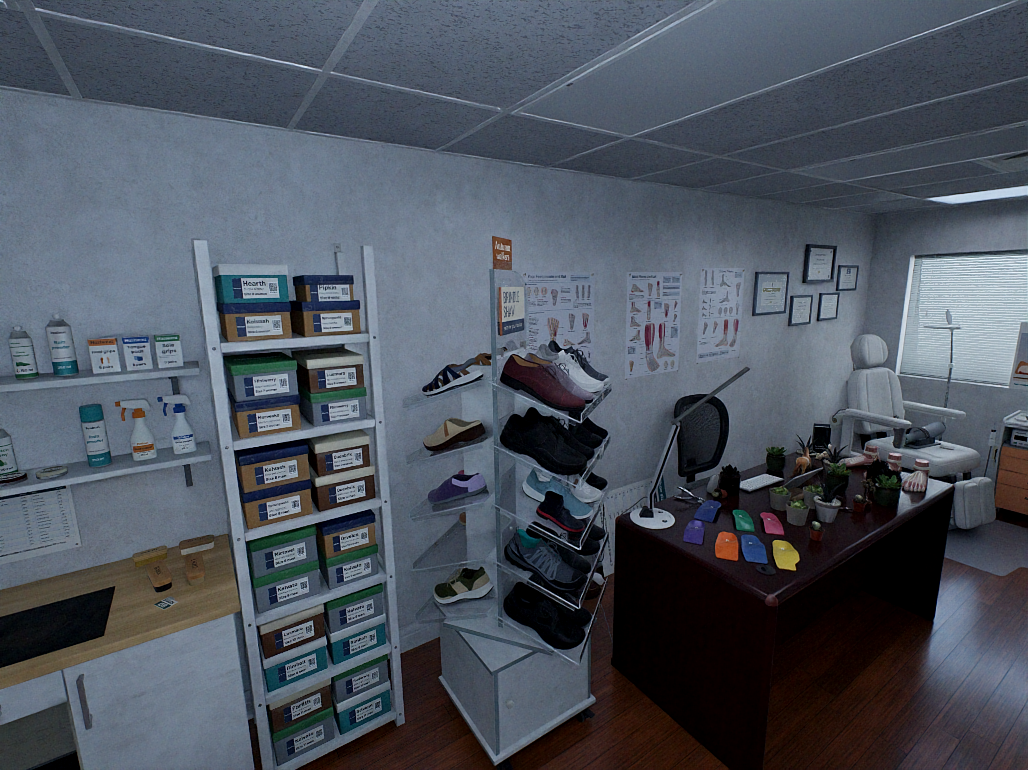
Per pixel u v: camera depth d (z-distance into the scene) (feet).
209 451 5.761
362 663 6.318
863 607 9.040
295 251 6.407
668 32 3.869
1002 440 12.147
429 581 8.256
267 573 5.585
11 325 5.056
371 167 6.778
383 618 6.448
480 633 6.182
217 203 5.869
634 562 7.048
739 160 8.033
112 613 4.826
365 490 6.071
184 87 4.835
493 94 5.139
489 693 5.913
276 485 5.502
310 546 5.814
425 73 4.610
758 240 12.014
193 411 6.041
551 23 3.772
